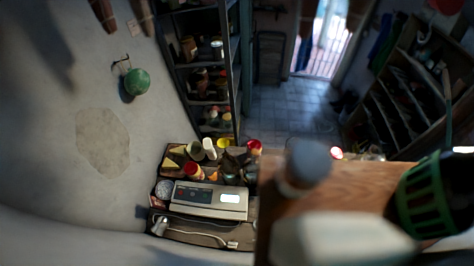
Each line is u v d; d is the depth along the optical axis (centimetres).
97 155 37.5
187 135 116.3
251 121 203.5
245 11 91.8
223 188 66.2
